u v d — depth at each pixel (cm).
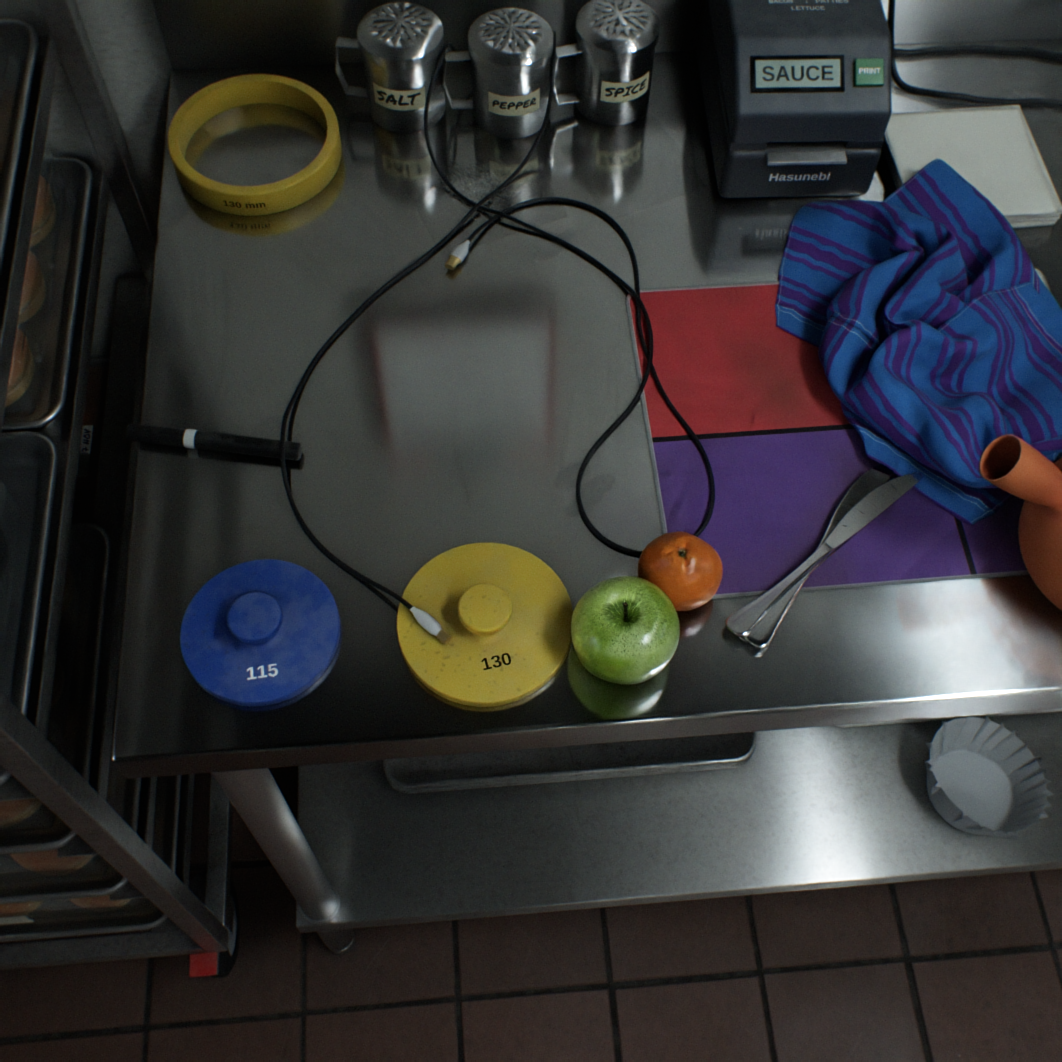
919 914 170.4
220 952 155.1
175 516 94.0
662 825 152.8
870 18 103.7
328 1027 161.0
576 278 106.5
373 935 166.7
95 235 121.9
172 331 102.4
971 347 98.2
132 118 124.9
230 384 100.1
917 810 154.8
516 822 152.4
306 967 164.6
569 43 118.7
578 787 154.8
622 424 99.4
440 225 109.0
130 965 163.8
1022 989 166.0
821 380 101.9
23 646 101.9
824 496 96.5
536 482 96.5
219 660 87.5
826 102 102.9
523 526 94.6
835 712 89.0
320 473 96.3
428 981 164.1
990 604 92.6
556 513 95.2
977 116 114.6
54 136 125.9
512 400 100.2
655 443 98.4
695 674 89.1
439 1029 161.2
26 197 102.5
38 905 139.4
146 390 99.5
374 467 96.7
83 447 143.5
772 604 90.6
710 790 155.2
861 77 102.5
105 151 124.0
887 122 104.2
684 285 106.6
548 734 87.6
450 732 86.4
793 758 157.5
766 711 88.0
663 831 152.5
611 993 164.4
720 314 104.9
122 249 140.7
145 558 92.2
